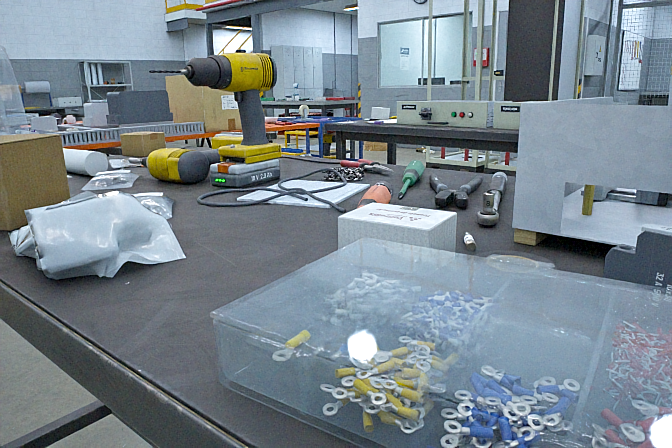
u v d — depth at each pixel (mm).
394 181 890
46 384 1759
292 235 575
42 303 399
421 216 469
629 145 434
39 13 10616
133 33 12232
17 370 1850
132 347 328
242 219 651
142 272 466
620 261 351
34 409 1615
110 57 11926
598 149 452
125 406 313
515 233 529
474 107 2592
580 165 465
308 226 611
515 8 4630
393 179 909
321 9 11541
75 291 423
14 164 620
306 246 534
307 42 11546
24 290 426
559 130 471
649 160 426
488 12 6943
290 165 1101
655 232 328
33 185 653
